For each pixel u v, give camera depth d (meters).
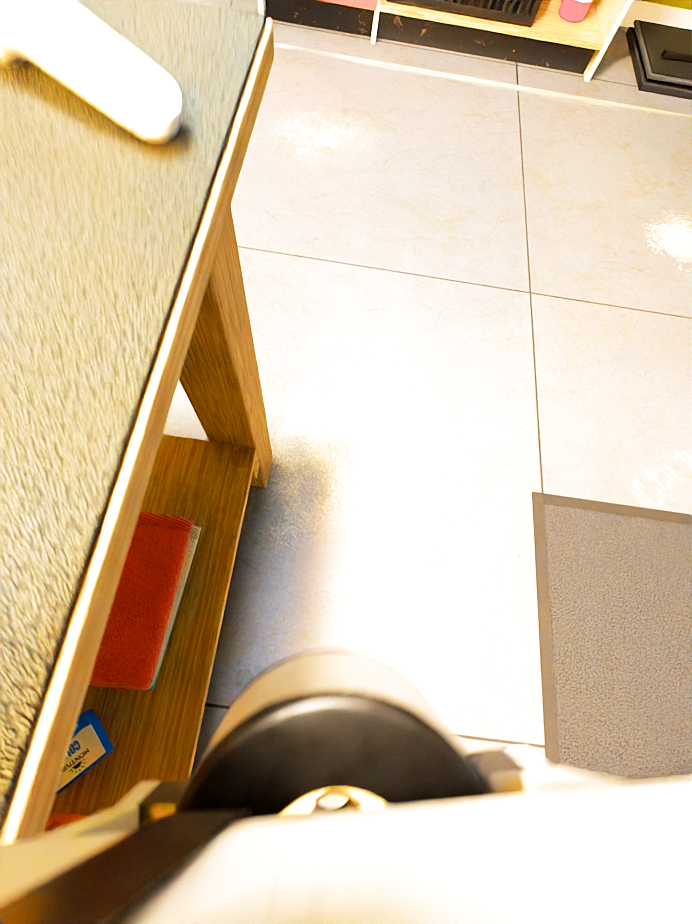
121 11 0.292
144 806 0.093
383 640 0.907
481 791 0.083
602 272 1.347
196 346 0.486
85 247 0.217
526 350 1.213
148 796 0.097
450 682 0.888
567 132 1.592
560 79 1.713
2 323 0.198
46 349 0.195
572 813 0.057
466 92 1.631
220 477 0.738
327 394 1.109
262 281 1.225
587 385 1.187
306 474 1.026
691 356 1.254
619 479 1.090
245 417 0.650
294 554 0.956
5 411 0.182
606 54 1.808
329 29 1.706
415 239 1.333
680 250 1.413
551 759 0.850
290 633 0.897
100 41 0.229
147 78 0.232
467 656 0.909
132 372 0.194
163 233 0.225
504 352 1.204
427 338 1.200
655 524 1.048
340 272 1.260
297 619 0.908
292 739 0.083
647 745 0.872
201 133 0.255
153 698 0.612
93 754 0.563
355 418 1.091
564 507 1.045
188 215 0.231
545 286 1.306
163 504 0.713
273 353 1.141
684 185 1.536
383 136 1.498
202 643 0.643
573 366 1.206
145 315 0.206
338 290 1.236
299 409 1.086
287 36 1.667
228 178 0.262
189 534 0.620
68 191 0.230
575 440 1.120
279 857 0.054
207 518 0.710
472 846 0.052
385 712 0.085
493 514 1.028
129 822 0.090
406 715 0.085
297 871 0.051
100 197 0.230
